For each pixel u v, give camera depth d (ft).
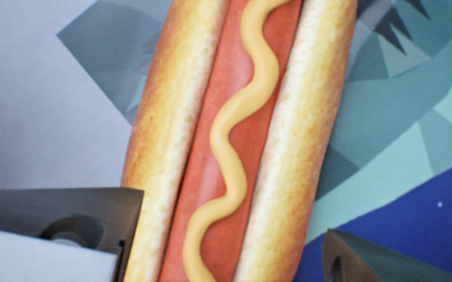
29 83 0.784
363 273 0.397
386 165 0.787
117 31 0.785
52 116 0.784
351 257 0.428
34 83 0.784
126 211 0.402
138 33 0.785
